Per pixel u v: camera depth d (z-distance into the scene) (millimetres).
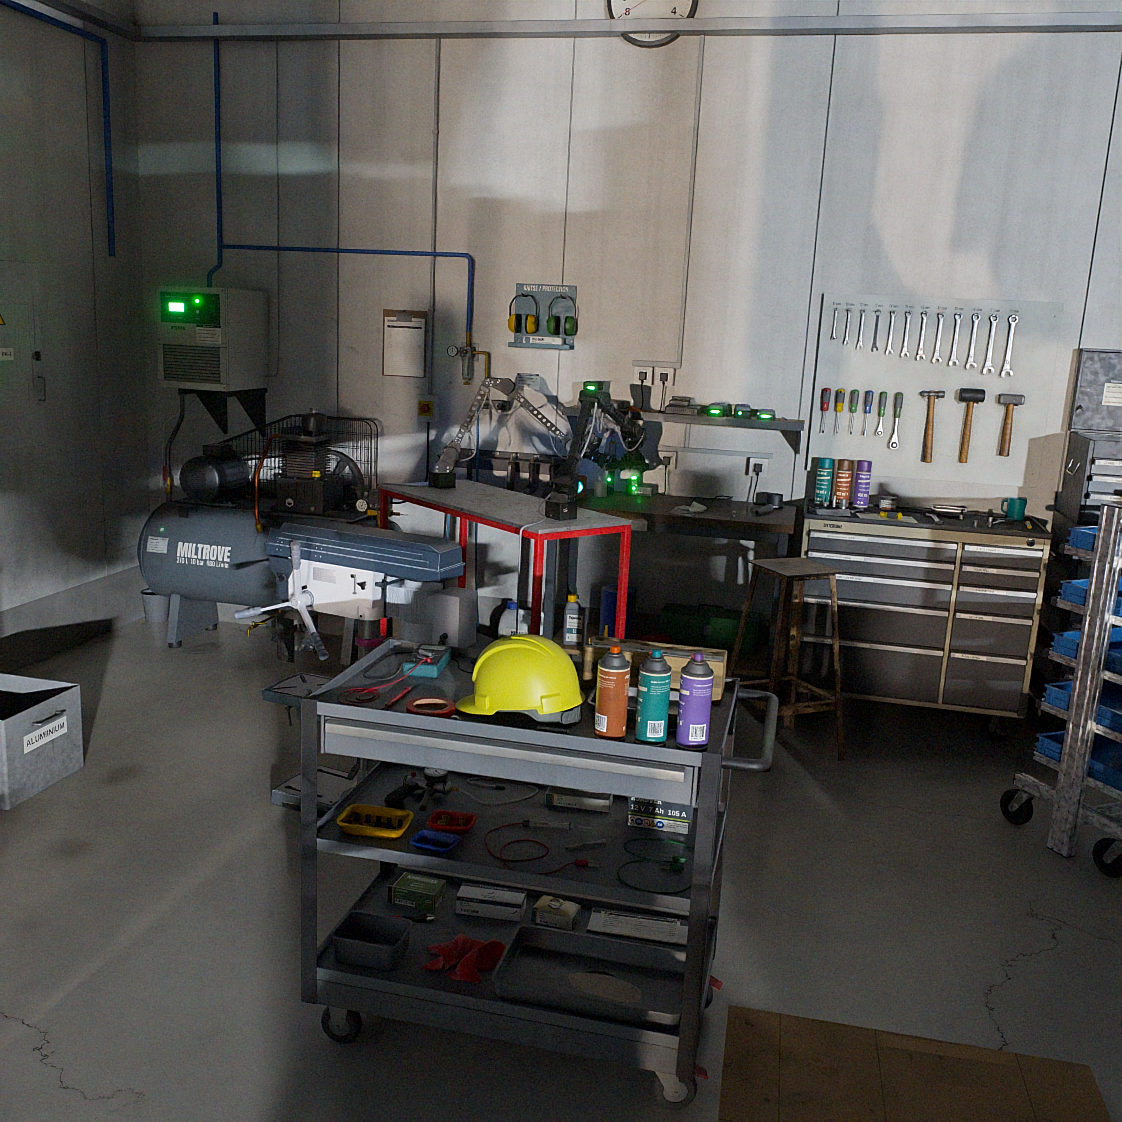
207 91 5414
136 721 4503
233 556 5255
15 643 5029
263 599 5322
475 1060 2545
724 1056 2594
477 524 5331
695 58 4852
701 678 2199
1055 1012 2835
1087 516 4447
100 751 4186
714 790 2179
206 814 3710
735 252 4975
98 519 5534
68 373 5206
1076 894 3452
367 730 2313
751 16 4764
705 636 5104
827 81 4744
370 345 5476
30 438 4722
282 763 4156
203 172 5503
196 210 5552
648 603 5402
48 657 5251
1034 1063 2622
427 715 2336
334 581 3629
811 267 4911
